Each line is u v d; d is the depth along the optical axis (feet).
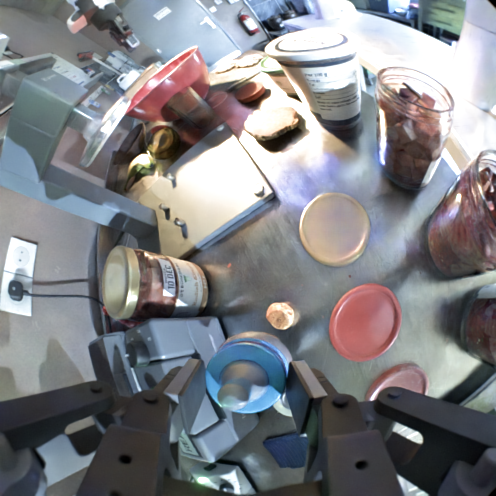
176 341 0.561
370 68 0.757
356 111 0.599
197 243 0.941
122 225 0.987
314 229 0.682
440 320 0.377
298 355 0.638
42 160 0.385
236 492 0.381
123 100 0.456
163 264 0.692
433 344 0.367
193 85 1.115
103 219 0.878
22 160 0.309
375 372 0.469
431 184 0.476
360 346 0.504
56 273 0.979
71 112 0.361
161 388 0.181
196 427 0.388
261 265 0.798
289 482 0.396
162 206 1.081
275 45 0.446
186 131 1.360
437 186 0.457
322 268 0.676
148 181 1.441
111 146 2.209
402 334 0.458
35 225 0.888
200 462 0.597
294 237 0.755
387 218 0.578
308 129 0.821
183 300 0.729
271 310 0.662
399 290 0.507
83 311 1.077
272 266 0.774
